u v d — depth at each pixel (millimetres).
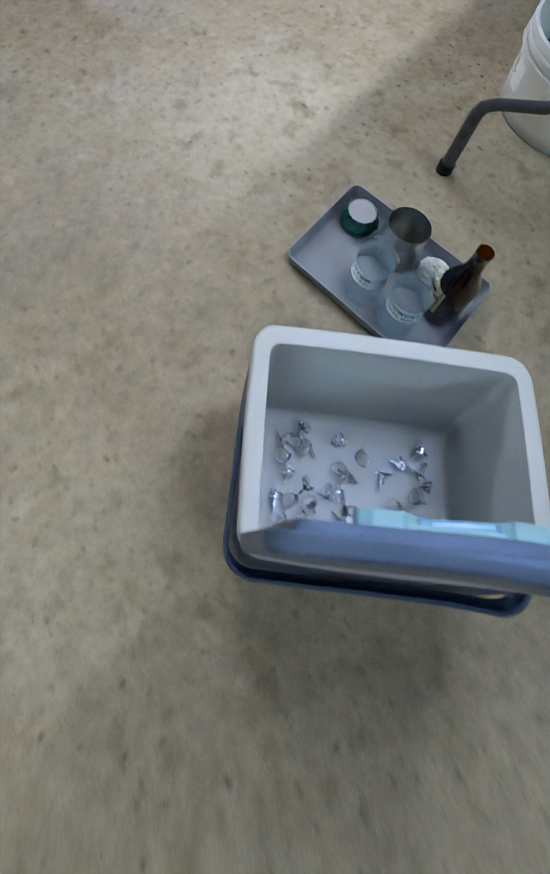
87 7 1675
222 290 1208
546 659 884
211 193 1337
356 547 488
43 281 1209
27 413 1066
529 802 825
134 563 937
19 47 1578
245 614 898
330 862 788
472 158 1414
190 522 975
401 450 1017
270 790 804
